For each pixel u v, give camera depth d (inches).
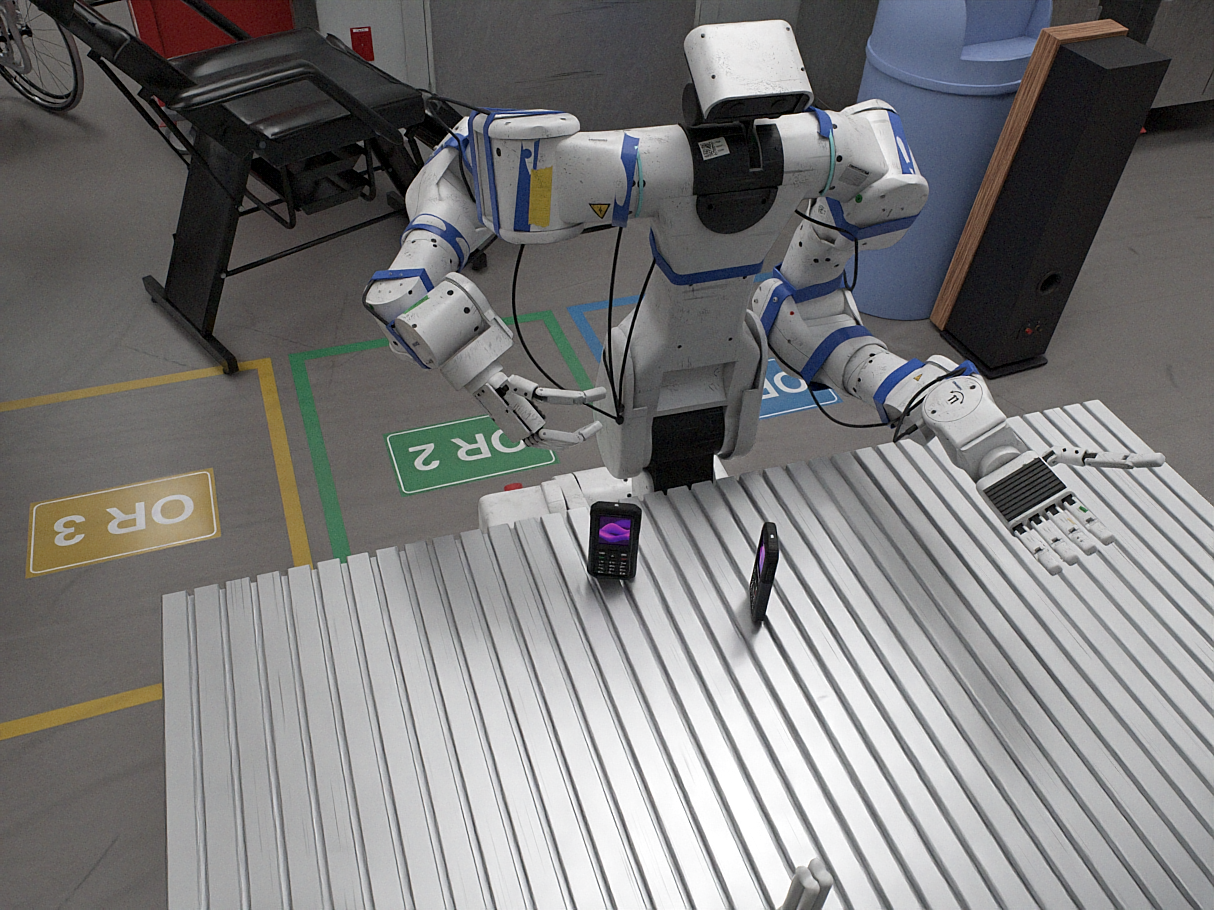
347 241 133.30
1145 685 47.77
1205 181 156.16
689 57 43.05
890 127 50.01
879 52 109.31
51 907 69.25
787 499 55.88
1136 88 96.27
